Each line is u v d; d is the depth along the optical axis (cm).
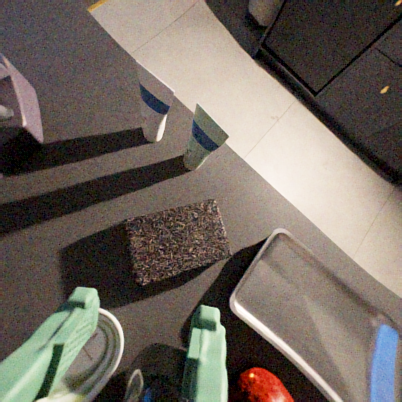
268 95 147.0
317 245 40.8
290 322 36.3
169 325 32.5
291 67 137.7
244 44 151.3
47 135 34.1
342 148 152.1
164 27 139.2
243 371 33.5
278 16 129.1
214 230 34.5
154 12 139.4
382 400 36.0
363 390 36.7
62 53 37.3
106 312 29.0
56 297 30.1
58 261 31.0
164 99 27.5
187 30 142.8
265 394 29.0
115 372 30.0
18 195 31.6
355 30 112.3
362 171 151.9
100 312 28.8
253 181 40.5
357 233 140.5
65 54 37.4
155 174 36.6
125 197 34.8
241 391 30.3
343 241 136.9
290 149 142.0
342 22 112.9
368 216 145.1
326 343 36.9
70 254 31.5
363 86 122.5
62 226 32.0
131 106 38.1
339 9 111.5
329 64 124.4
